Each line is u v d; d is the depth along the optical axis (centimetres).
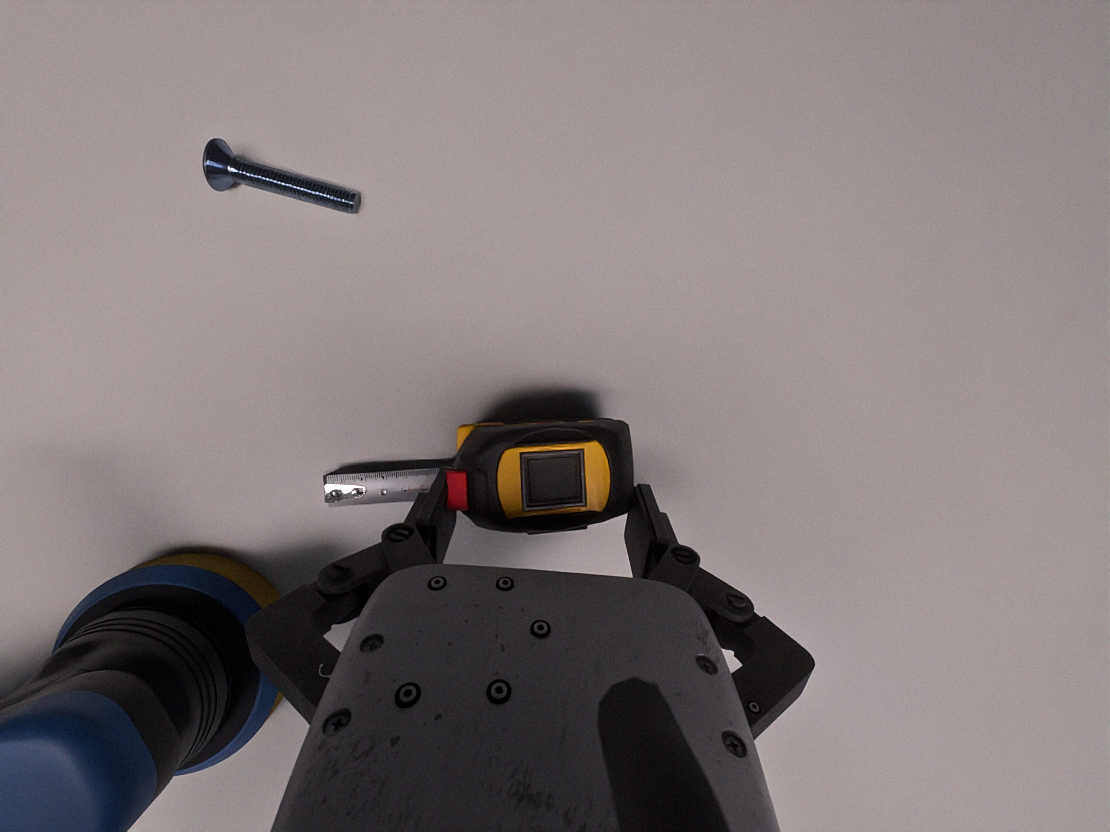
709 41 24.8
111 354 20.8
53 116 20.4
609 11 24.0
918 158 26.6
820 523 25.7
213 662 18.3
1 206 20.2
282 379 21.8
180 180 21.2
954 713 27.0
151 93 21.0
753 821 7.6
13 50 20.2
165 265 21.1
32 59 20.3
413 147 22.7
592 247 23.9
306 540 22.0
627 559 24.2
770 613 25.3
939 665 26.8
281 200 21.8
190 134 21.3
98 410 20.7
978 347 27.2
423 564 13.7
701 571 15.5
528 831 6.9
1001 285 27.4
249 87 21.6
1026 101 27.7
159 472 21.1
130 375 20.9
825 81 25.8
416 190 22.7
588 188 23.9
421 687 9.1
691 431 24.7
